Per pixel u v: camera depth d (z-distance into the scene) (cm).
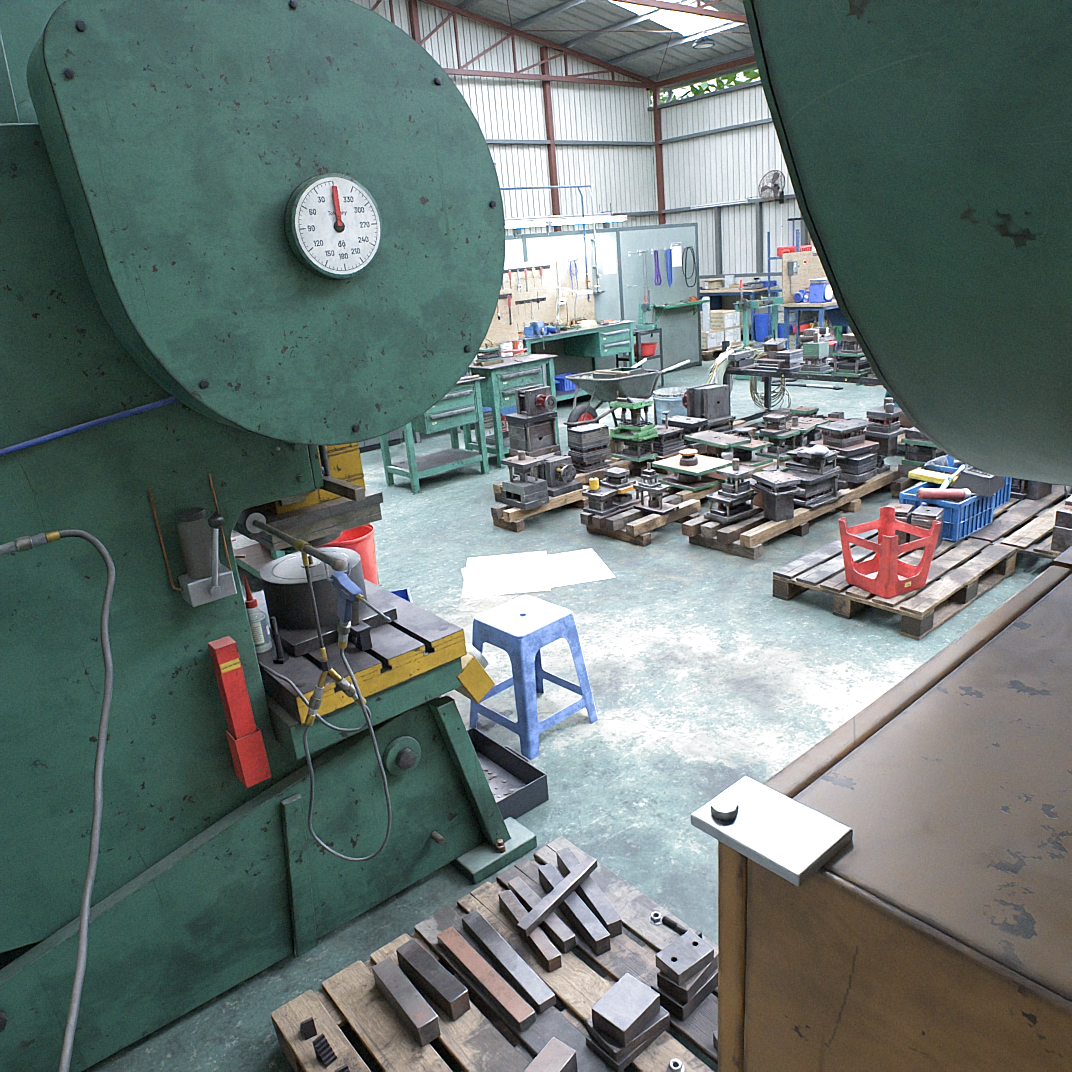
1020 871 26.0
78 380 157.5
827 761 32.9
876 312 32.2
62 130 131.3
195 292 148.6
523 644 284.9
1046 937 23.4
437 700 222.2
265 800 197.1
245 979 202.6
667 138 1509.4
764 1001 31.0
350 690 178.4
